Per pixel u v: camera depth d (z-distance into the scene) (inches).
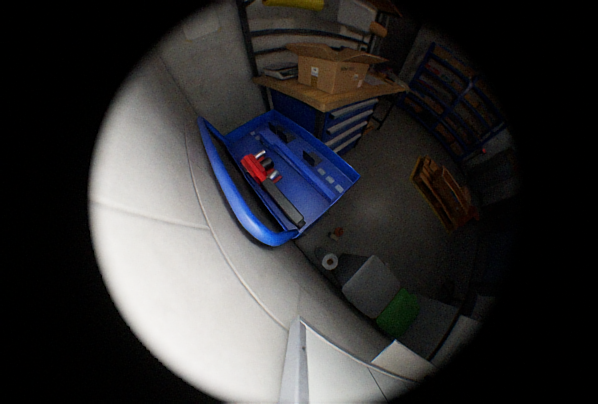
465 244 39.42
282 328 3.69
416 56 39.18
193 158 8.06
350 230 43.90
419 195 50.66
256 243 10.36
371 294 18.70
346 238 42.82
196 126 14.74
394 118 76.38
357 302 18.36
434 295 30.95
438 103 56.99
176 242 2.64
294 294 8.08
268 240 5.81
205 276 2.93
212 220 6.08
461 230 43.22
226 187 5.79
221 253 4.83
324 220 45.00
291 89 18.19
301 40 19.00
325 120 23.72
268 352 2.02
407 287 34.67
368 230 43.98
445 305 11.49
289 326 4.14
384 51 32.42
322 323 6.64
